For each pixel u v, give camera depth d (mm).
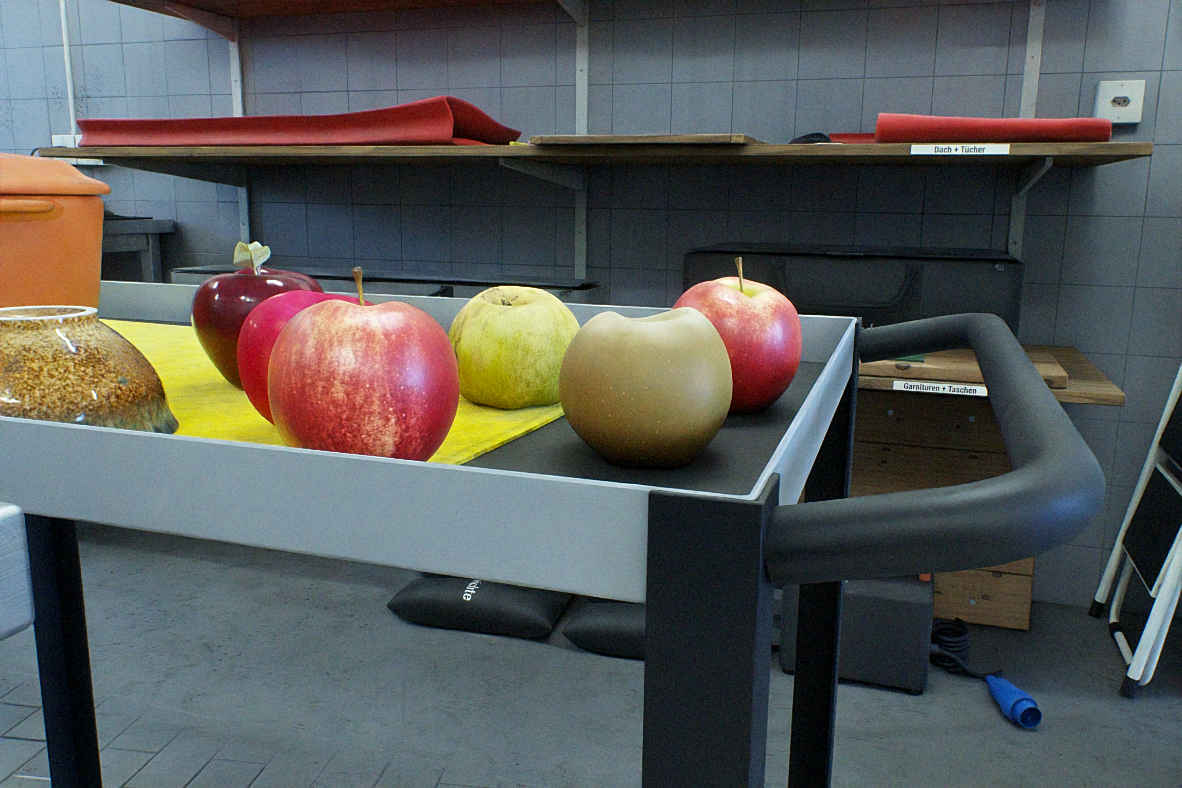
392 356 377
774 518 293
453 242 2631
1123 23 2047
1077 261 2158
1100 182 2115
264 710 1790
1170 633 2157
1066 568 2285
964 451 2234
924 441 2260
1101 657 2040
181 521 353
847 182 2281
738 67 2311
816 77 2260
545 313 533
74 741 1076
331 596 2300
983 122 1700
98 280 625
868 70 2221
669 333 420
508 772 1607
